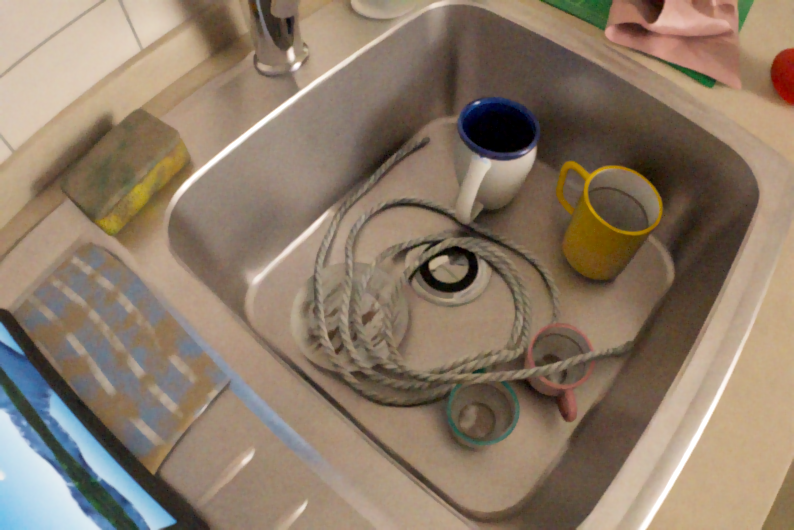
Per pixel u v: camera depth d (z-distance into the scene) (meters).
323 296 0.504
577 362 0.406
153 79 0.421
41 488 0.198
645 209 0.475
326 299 0.505
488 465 0.433
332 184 0.537
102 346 0.320
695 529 0.257
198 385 0.307
